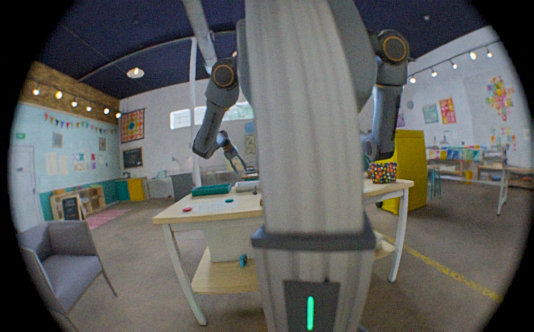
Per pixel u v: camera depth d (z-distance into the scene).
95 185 3.652
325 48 0.183
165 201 5.063
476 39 1.336
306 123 0.204
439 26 1.969
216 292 0.853
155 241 2.124
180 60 4.077
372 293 0.951
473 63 1.879
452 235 1.223
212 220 0.753
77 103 2.821
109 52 2.406
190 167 5.445
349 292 0.191
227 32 3.208
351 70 0.266
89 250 0.776
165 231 0.749
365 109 6.675
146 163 5.603
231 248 1.213
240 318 0.903
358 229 0.196
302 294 0.212
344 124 0.190
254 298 1.114
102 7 1.046
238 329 0.801
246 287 0.900
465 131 2.923
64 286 0.348
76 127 2.943
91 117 3.616
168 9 2.020
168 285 1.201
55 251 0.545
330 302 0.199
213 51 3.038
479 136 2.413
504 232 0.644
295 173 0.215
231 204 0.911
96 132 3.933
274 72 0.209
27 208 0.978
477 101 2.210
